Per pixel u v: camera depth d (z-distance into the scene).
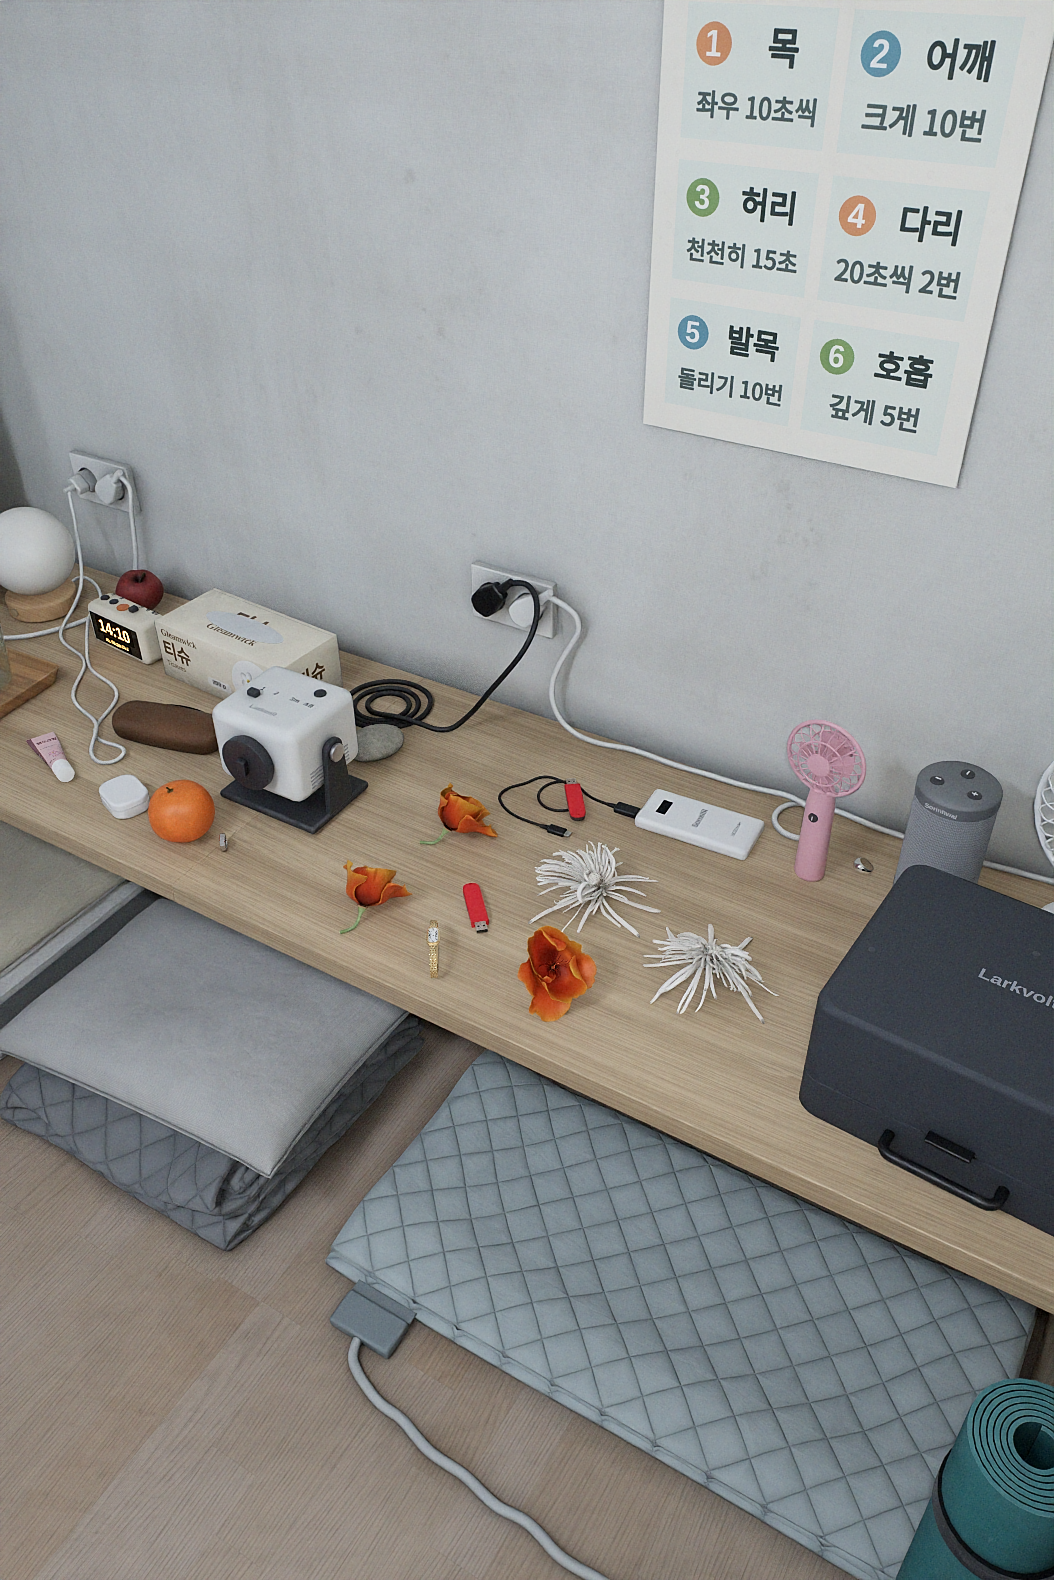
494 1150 1.874
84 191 1.588
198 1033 1.838
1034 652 1.250
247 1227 1.812
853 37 1.038
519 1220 1.792
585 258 1.277
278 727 1.382
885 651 1.338
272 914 1.346
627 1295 1.697
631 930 1.314
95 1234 1.822
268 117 1.385
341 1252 1.746
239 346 1.591
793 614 1.373
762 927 1.321
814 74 1.069
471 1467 1.555
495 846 1.432
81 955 2.250
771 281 1.183
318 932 1.323
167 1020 1.877
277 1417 1.607
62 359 1.782
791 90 1.085
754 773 1.523
